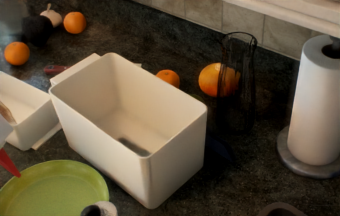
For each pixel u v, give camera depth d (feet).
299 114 2.675
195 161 2.786
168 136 3.072
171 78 3.345
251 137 3.093
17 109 3.401
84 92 3.028
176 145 2.510
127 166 2.536
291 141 2.867
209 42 3.524
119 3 3.927
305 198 2.713
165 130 3.061
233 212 2.666
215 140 2.755
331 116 2.557
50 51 3.945
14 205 2.754
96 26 4.200
